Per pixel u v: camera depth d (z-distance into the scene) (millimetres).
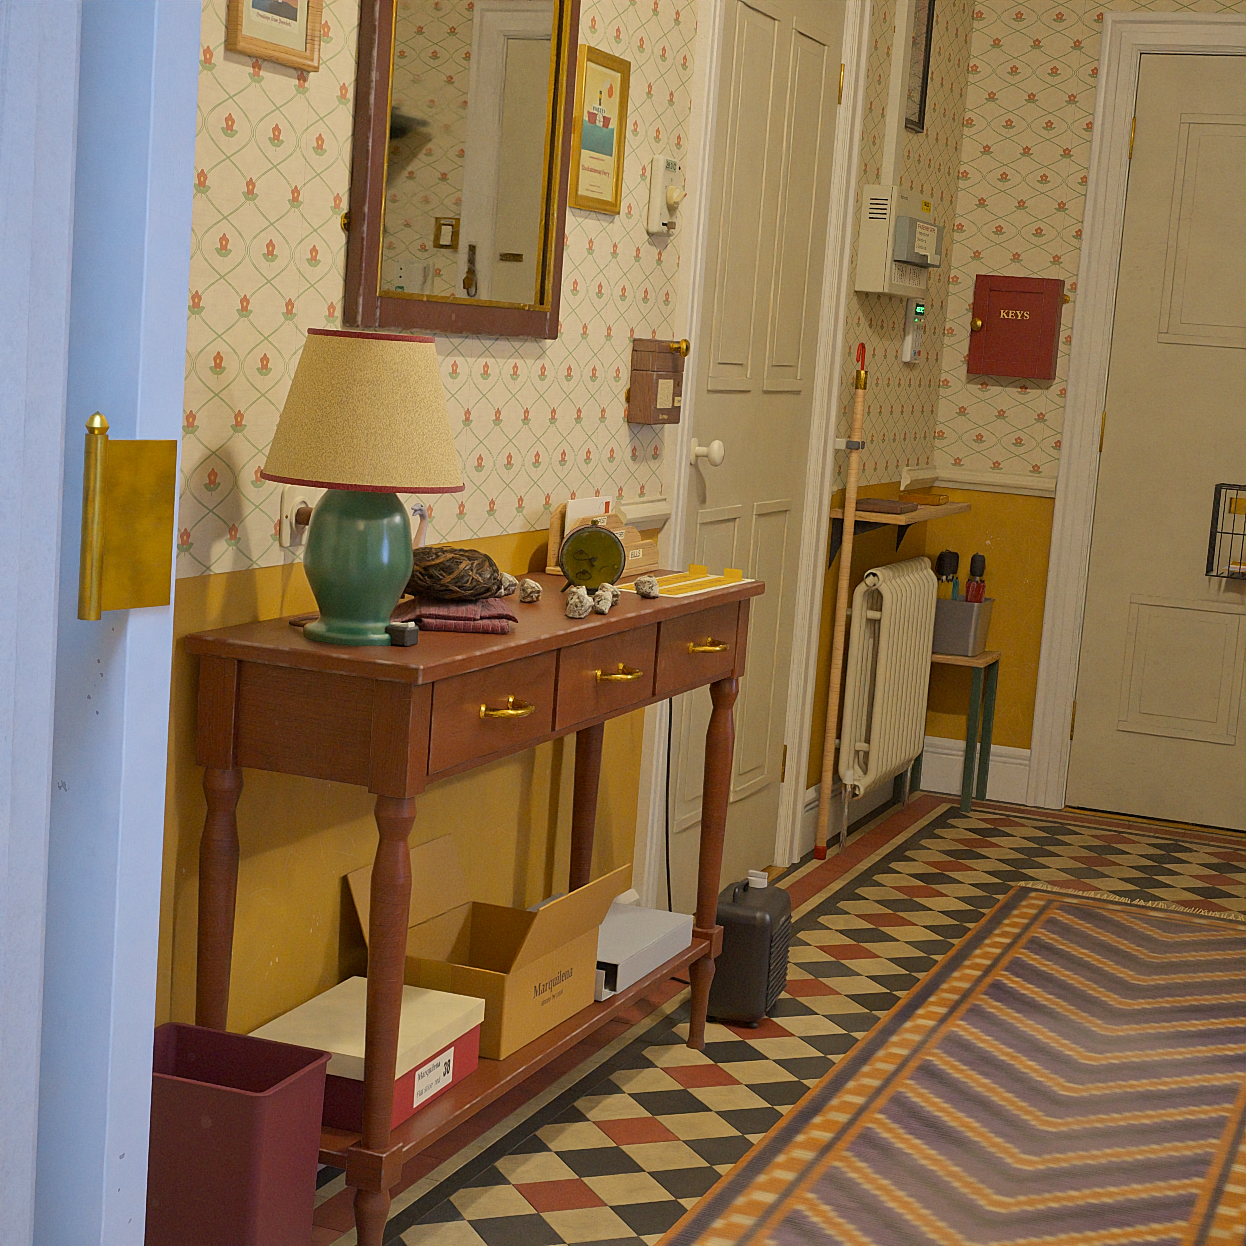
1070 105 5981
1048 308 5980
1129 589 6050
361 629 2704
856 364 5365
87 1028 1221
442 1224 3021
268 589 2890
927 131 5733
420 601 2982
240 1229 2531
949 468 6186
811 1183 3254
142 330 1161
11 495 1059
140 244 1157
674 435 4192
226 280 2707
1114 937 4793
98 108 1166
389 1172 2699
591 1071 3694
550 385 3662
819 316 5051
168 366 1180
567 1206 3115
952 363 6166
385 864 2646
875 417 5585
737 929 3952
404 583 2725
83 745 1206
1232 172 5843
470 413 3391
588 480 3864
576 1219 3071
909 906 4951
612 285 3862
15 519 1064
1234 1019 4246
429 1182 3164
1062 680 6117
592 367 3821
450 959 3413
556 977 3249
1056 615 6111
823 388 5083
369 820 3237
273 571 2896
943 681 6264
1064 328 6044
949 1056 3893
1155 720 6059
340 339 2632
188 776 2761
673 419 4084
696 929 3812
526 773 3762
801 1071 3769
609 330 3873
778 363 4795
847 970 4404
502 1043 3098
